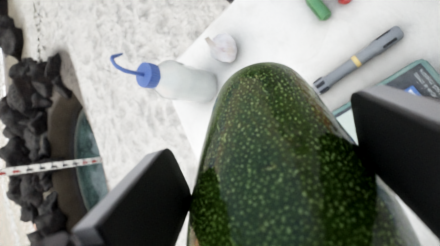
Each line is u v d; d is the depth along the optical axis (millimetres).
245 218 52
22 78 3322
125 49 1940
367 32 334
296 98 70
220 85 489
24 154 4041
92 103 2299
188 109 544
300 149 58
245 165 59
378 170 58
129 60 1911
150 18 1740
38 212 4004
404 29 309
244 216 52
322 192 51
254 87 74
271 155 58
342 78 356
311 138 60
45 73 2726
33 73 2748
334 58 361
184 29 1541
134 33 1861
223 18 479
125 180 57
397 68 315
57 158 3387
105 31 2117
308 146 58
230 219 54
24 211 4384
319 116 67
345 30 350
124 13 1934
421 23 298
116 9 2003
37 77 2798
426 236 302
